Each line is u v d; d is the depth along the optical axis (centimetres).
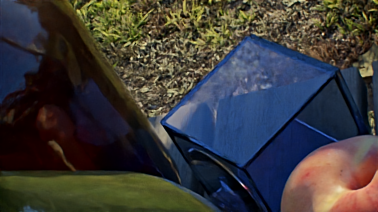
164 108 168.1
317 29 164.1
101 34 190.9
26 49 201.9
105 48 189.6
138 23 189.3
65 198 67.9
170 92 170.3
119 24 191.7
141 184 48.7
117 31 189.5
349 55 156.8
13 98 190.3
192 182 63.7
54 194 69.5
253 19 175.6
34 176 71.2
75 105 181.1
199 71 171.2
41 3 212.4
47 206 68.4
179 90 170.3
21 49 203.0
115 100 176.4
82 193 67.5
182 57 177.0
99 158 69.3
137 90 176.1
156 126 69.0
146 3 191.1
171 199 63.1
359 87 63.2
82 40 193.8
